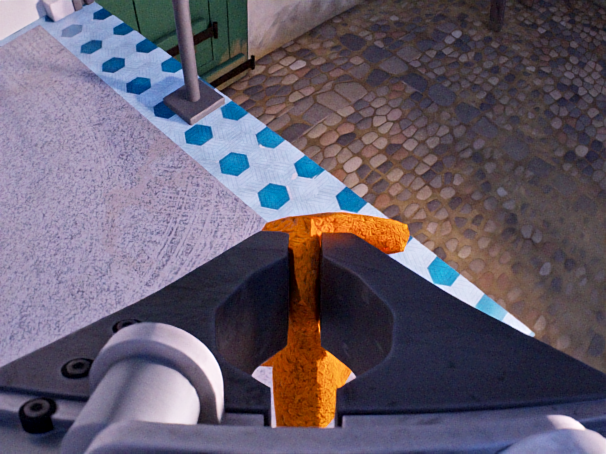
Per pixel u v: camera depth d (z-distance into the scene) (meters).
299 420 0.137
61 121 0.571
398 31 2.035
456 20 2.139
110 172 0.534
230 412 0.058
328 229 0.134
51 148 0.546
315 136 1.650
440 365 0.067
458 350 0.071
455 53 1.991
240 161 0.559
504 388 0.061
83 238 0.486
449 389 0.061
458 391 0.061
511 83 1.922
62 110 0.581
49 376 0.060
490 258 1.447
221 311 0.087
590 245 1.508
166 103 0.590
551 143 1.751
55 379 0.060
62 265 0.467
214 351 0.070
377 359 0.093
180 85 0.620
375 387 0.062
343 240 0.125
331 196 0.543
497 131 1.752
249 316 0.102
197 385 0.051
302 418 0.136
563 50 2.122
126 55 0.647
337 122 1.695
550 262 1.458
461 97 1.835
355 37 1.980
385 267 0.106
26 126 0.563
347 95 1.776
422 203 1.536
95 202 0.511
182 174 0.540
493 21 2.093
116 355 0.050
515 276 1.419
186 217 0.511
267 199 0.533
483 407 0.058
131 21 1.204
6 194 0.506
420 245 0.518
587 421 0.054
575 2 2.432
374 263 0.108
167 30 1.329
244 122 0.592
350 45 1.946
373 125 1.703
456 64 1.948
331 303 0.113
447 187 1.581
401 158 1.631
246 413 0.058
